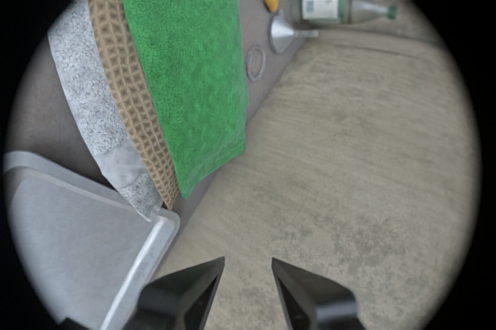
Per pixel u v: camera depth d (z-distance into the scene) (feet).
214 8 0.374
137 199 0.425
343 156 0.690
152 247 0.616
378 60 0.862
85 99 0.270
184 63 0.382
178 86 0.381
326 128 0.784
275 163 0.800
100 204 0.420
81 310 0.400
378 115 0.706
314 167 0.720
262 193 0.754
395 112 0.675
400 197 0.524
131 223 0.533
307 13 0.837
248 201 0.761
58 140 0.288
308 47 1.171
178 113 0.411
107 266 0.481
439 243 0.390
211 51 0.435
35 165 0.215
